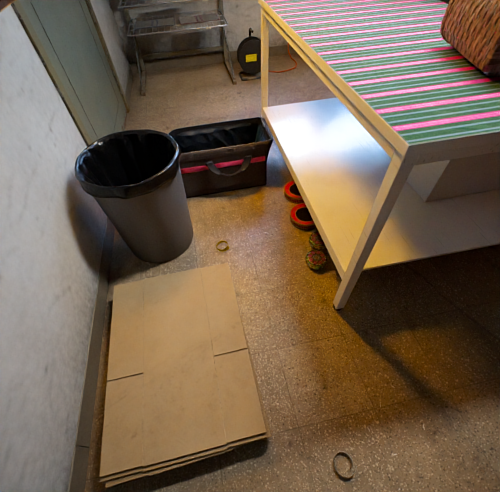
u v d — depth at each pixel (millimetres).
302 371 984
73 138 1172
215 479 813
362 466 818
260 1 1309
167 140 1101
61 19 1284
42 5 1125
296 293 1173
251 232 1390
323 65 815
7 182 738
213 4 2427
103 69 1784
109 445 806
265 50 1471
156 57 2582
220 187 1553
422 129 568
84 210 1149
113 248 1362
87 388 920
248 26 2594
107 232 1332
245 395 872
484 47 666
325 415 900
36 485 648
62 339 846
